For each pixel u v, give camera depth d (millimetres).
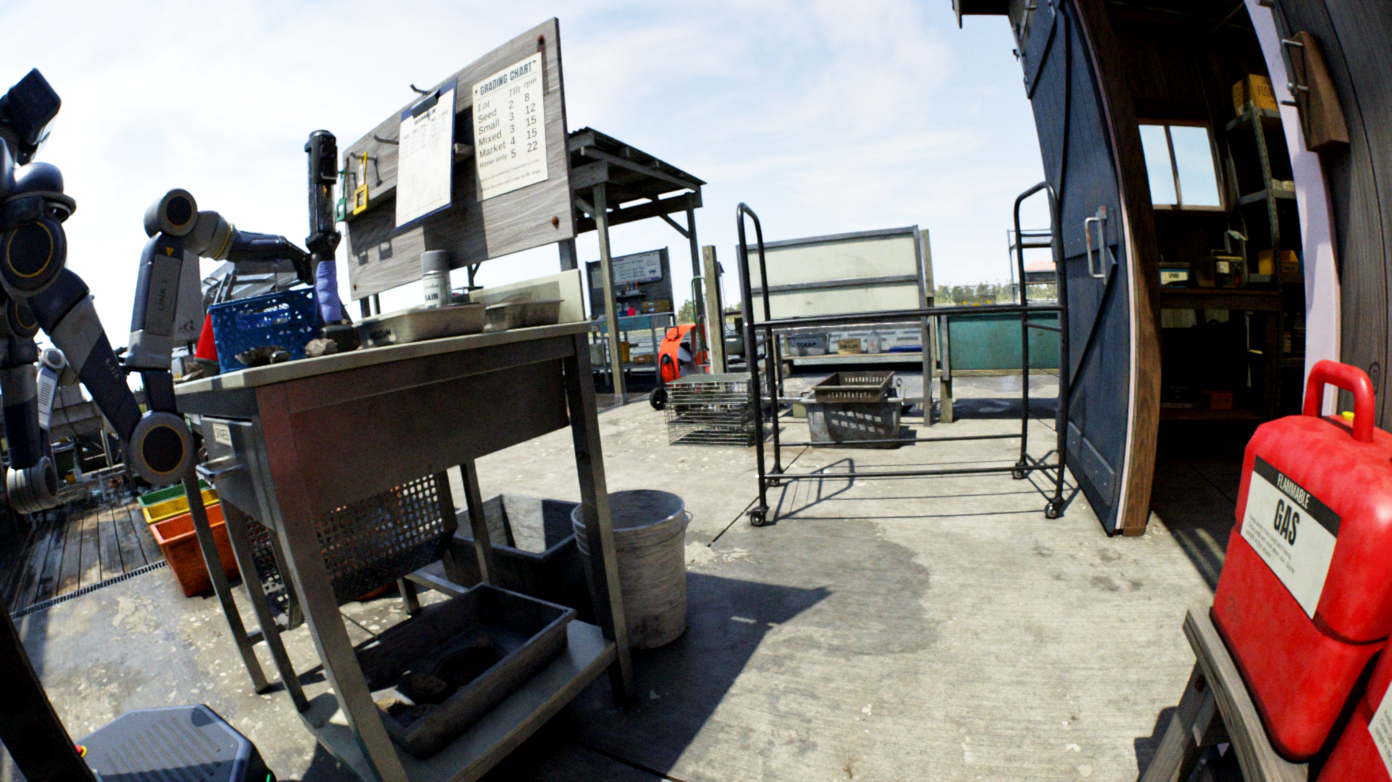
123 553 1977
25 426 473
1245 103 1237
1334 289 291
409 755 721
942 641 1135
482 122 1029
